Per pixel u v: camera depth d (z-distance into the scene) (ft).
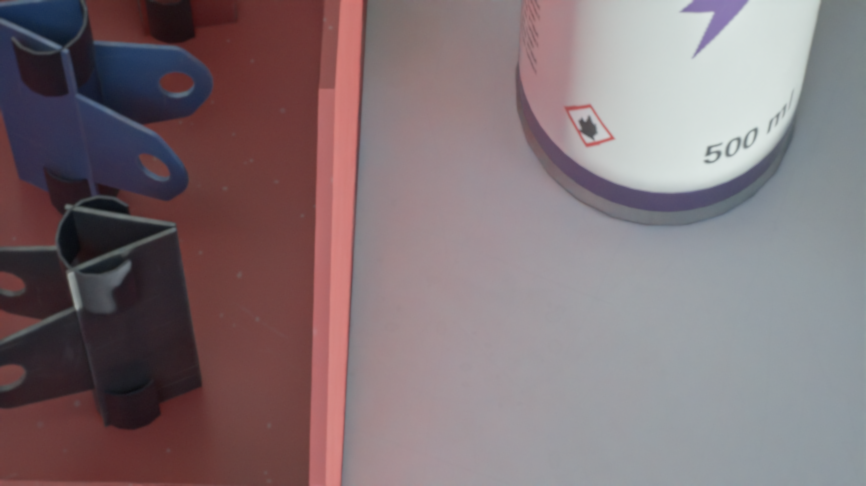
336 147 1.195
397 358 1.370
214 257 1.394
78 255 1.251
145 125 1.450
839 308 1.391
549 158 1.433
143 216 1.411
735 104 1.331
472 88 1.484
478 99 1.479
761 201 1.435
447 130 1.465
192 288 1.381
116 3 1.506
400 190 1.439
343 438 1.328
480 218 1.427
